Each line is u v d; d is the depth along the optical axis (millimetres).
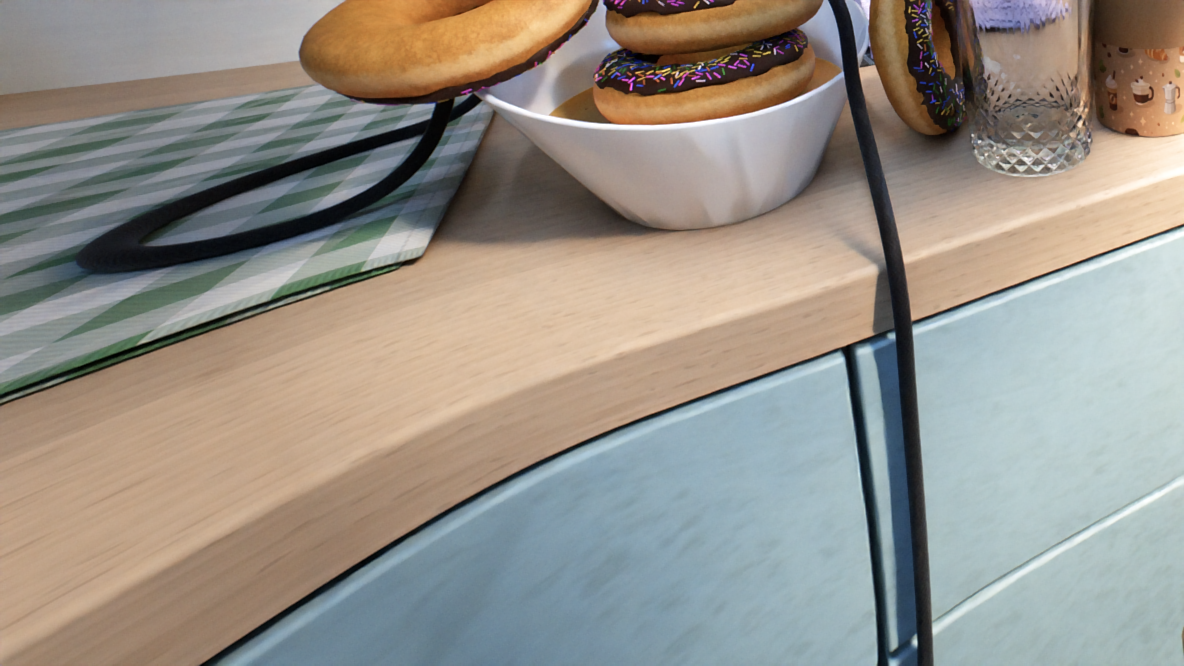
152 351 293
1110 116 392
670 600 274
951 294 302
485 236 329
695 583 277
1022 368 326
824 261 291
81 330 305
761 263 293
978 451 325
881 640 339
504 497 241
